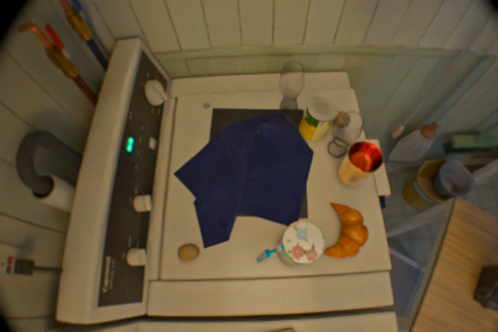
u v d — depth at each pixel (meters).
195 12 0.607
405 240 1.483
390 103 0.981
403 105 0.993
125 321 0.544
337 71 0.817
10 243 0.378
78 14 0.495
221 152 0.675
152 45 0.692
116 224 0.498
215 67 0.785
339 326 0.534
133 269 0.528
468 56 0.723
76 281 0.417
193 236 0.600
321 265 0.571
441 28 0.647
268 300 0.558
